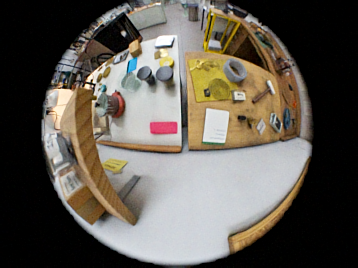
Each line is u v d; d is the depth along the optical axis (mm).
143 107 360
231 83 275
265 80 228
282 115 247
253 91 262
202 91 299
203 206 97
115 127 399
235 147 345
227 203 90
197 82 295
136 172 200
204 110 312
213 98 299
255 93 261
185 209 96
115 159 250
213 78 283
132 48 260
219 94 286
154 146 360
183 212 90
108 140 425
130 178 170
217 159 263
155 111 356
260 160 184
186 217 79
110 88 366
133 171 203
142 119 370
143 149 344
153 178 183
